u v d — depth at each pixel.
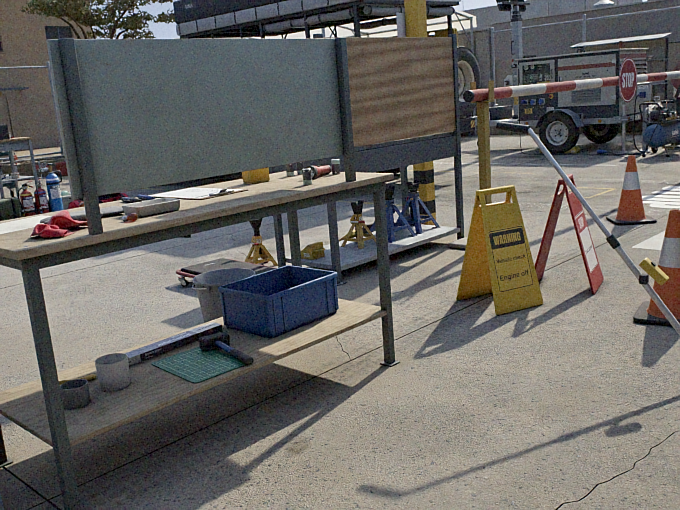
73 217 2.211
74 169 1.937
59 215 2.025
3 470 2.368
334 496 2.062
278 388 2.859
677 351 2.914
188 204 2.421
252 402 2.746
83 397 2.222
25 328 3.942
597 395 2.574
